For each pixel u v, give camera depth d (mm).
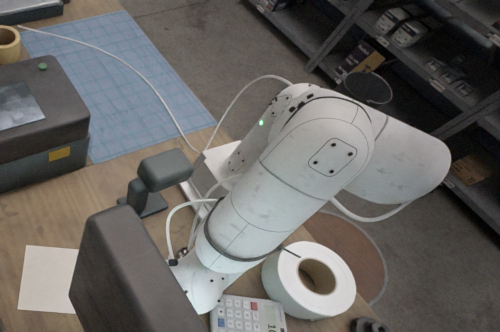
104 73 884
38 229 674
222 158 677
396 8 1877
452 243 1804
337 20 2470
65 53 908
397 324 1584
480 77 1803
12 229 670
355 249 983
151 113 833
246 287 651
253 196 317
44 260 645
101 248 243
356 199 1889
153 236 685
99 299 306
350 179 280
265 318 608
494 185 1873
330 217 1026
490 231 1856
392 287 1666
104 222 249
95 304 330
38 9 934
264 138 541
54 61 655
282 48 2442
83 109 605
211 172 661
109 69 892
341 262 629
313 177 279
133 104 842
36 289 619
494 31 1537
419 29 1803
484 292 1689
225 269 363
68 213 695
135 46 941
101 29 965
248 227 328
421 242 1794
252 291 648
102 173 745
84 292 360
